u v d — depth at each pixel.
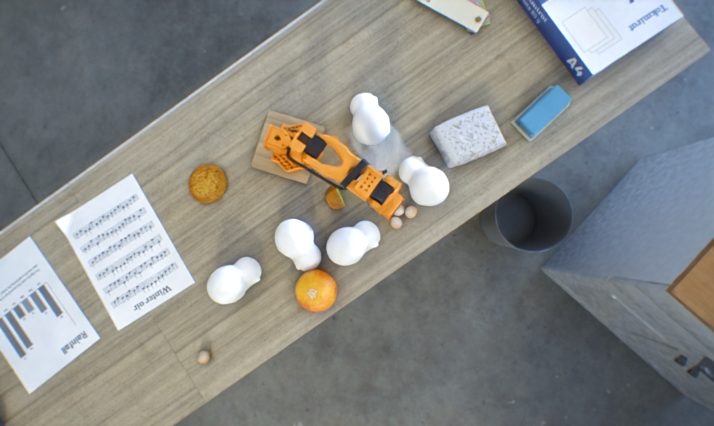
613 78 0.908
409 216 0.901
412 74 0.939
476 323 1.768
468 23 0.923
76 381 0.951
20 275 0.974
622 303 1.326
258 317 0.931
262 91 0.961
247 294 0.936
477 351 1.761
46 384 0.956
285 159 0.916
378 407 1.776
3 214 1.947
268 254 0.938
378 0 0.955
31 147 1.957
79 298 0.962
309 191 0.940
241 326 0.932
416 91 0.936
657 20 0.850
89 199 0.975
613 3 0.859
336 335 1.806
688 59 0.899
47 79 1.972
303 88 0.955
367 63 0.948
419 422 1.760
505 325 1.759
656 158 1.624
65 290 0.964
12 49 1.994
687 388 1.569
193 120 0.969
